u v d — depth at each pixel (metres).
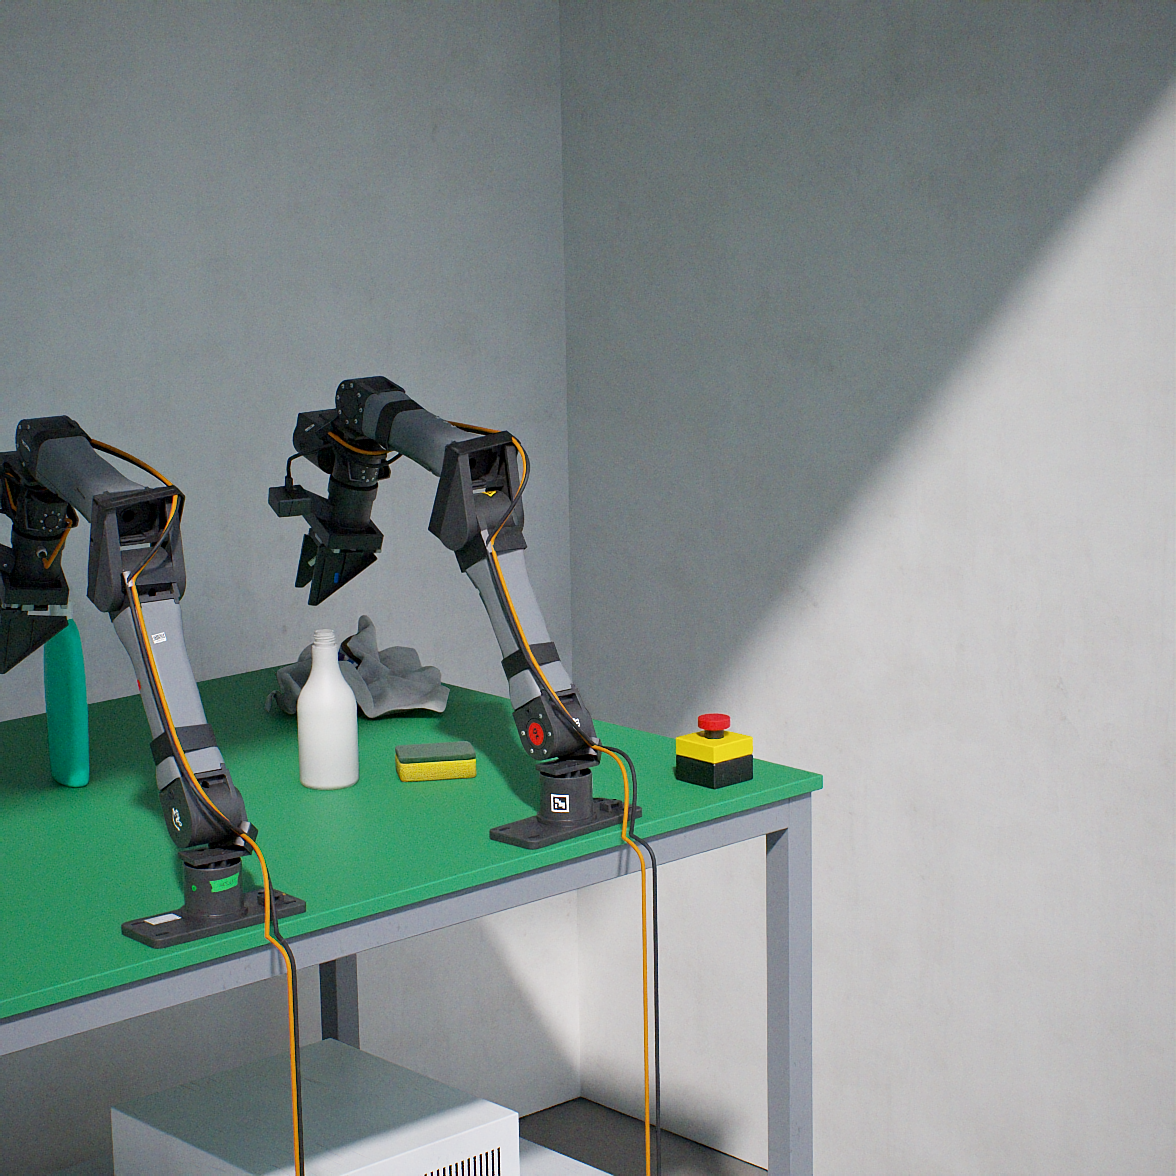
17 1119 4.094
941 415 4.029
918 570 4.103
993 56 3.868
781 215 4.204
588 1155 4.605
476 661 4.562
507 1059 4.723
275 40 4.146
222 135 4.107
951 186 3.955
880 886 4.250
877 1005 4.291
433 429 3.382
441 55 4.353
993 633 4.015
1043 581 3.934
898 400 4.085
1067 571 3.900
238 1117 3.664
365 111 4.271
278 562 4.274
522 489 3.288
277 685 4.062
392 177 4.322
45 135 3.913
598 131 4.471
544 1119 4.759
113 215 4.002
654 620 4.537
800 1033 3.582
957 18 3.905
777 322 4.241
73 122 3.940
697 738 3.501
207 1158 3.555
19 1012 2.779
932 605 4.093
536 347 4.559
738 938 4.498
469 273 4.447
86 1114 4.173
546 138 4.516
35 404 3.959
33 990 2.793
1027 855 4.027
